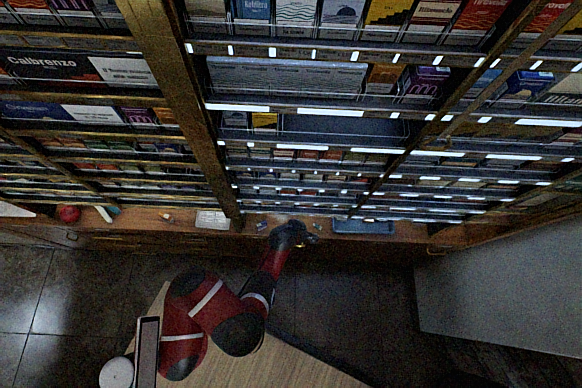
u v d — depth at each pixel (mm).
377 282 2314
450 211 1146
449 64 471
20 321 2171
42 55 527
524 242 1268
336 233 1547
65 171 942
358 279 2317
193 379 1260
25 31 453
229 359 1289
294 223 1170
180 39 442
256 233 1540
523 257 1269
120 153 866
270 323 2196
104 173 1007
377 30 444
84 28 467
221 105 595
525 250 1261
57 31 464
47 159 866
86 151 864
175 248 2068
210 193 1142
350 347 2149
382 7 414
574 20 419
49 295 2237
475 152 723
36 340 2130
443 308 1839
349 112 598
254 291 853
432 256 1893
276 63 521
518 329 1278
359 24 440
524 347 1243
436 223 1476
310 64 521
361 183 985
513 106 595
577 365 1110
